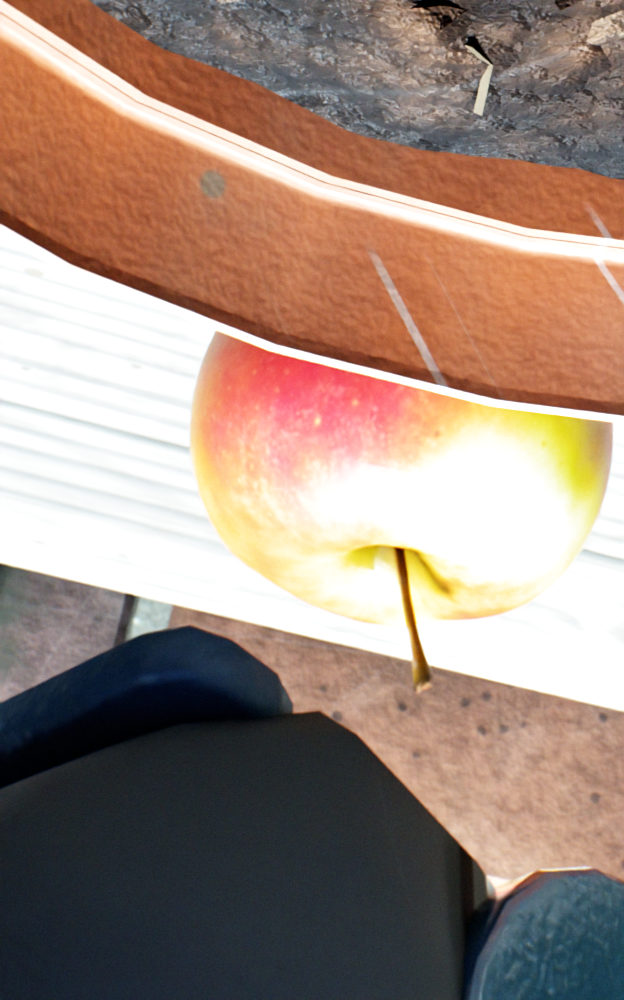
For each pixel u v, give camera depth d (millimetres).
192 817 69
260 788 71
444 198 172
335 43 160
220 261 167
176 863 67
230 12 159
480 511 322
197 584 540
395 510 318
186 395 436
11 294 404
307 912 67
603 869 593
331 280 171
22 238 158
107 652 75
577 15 157
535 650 551
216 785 70
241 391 325
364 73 163
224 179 169
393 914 69
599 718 609
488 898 75
